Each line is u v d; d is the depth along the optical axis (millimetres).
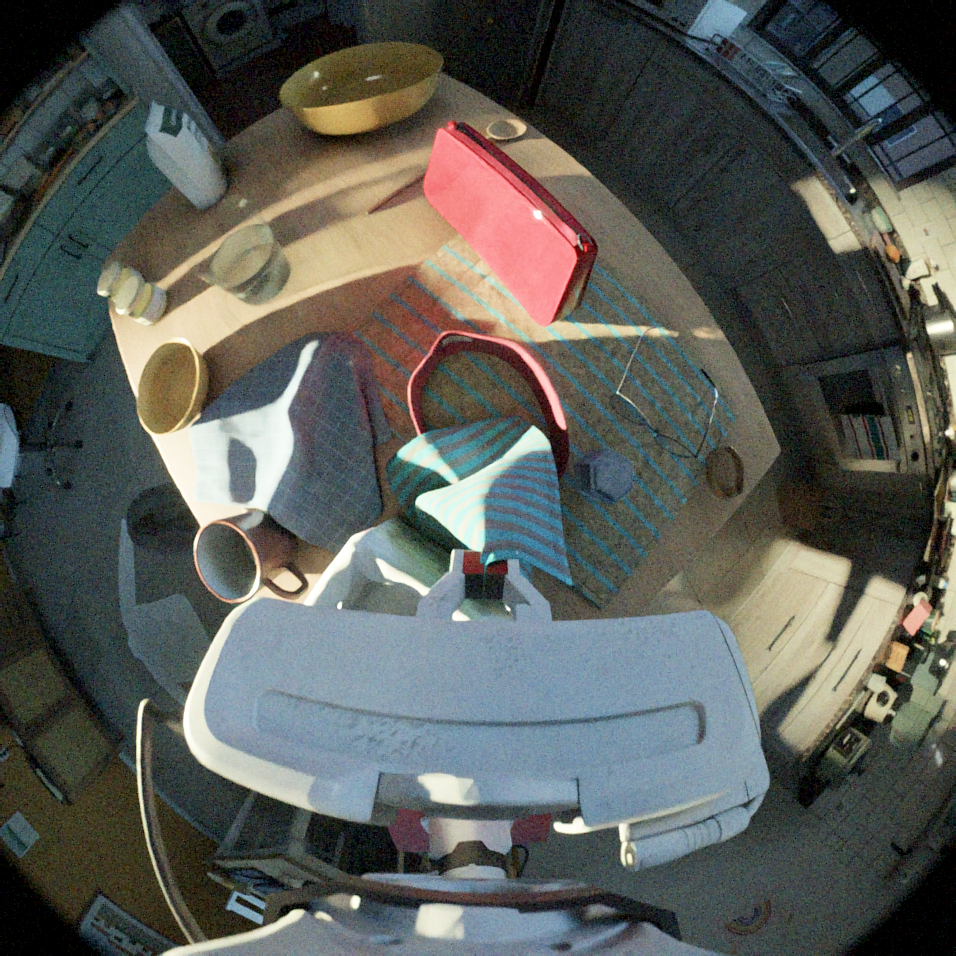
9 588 776
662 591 1374
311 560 359
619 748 74
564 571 171
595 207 351
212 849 1162
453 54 873
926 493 570
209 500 330
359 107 230
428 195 315
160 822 986
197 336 324
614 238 356
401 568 222
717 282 1267
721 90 401
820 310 789
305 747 70
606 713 83
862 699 535
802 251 692
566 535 374
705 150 702
